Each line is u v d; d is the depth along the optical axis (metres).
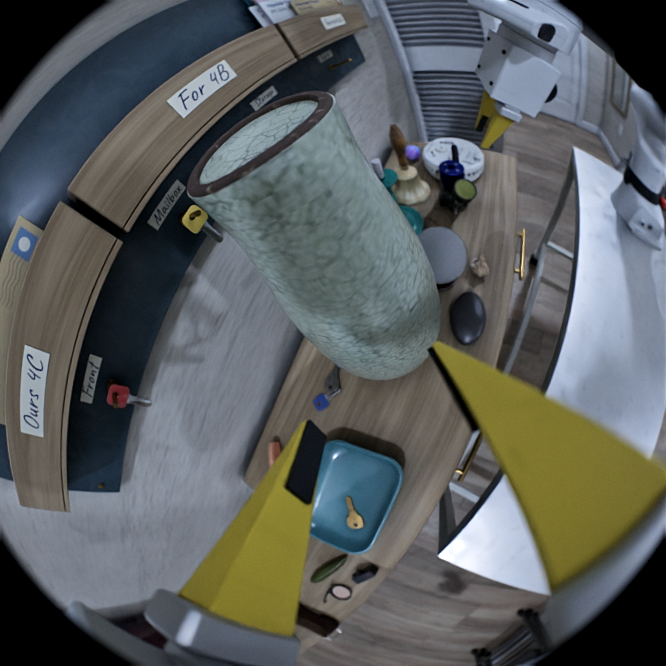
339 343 0.178
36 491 0.059
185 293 0.244
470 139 0.737
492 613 0.418
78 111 0.062
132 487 0.207
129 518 0.196
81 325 0.117
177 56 0.101
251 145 0.085
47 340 0.091
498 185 0.375
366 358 0.199
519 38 0.058
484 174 0.395
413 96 0.546
